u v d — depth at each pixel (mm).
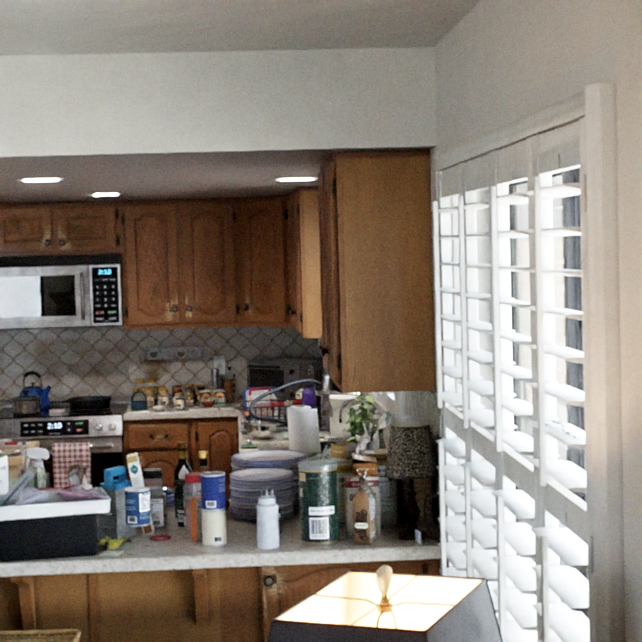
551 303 2844
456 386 4226
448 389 4194
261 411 7117
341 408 6213
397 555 4347
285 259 8226
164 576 4622
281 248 8230
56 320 8340
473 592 2265
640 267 2274
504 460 3299
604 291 2400
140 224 8428
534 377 2918
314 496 4400
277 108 4444
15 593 4597
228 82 4431
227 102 4434
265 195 8314
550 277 2842
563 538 2755
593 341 2433
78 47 4254
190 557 4314
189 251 8450
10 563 4288
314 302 7212
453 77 4100
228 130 4439
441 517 4032
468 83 3847
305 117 4451
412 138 4473
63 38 4067
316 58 4444
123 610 4620
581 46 2608
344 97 4455
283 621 2111
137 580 4618
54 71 4399
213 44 4271
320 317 7217
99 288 8343
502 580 3141
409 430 4425
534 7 2995
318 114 4453
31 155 4407
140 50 4354
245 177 6131
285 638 2108
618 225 2396
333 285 4661
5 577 4592
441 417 4246
